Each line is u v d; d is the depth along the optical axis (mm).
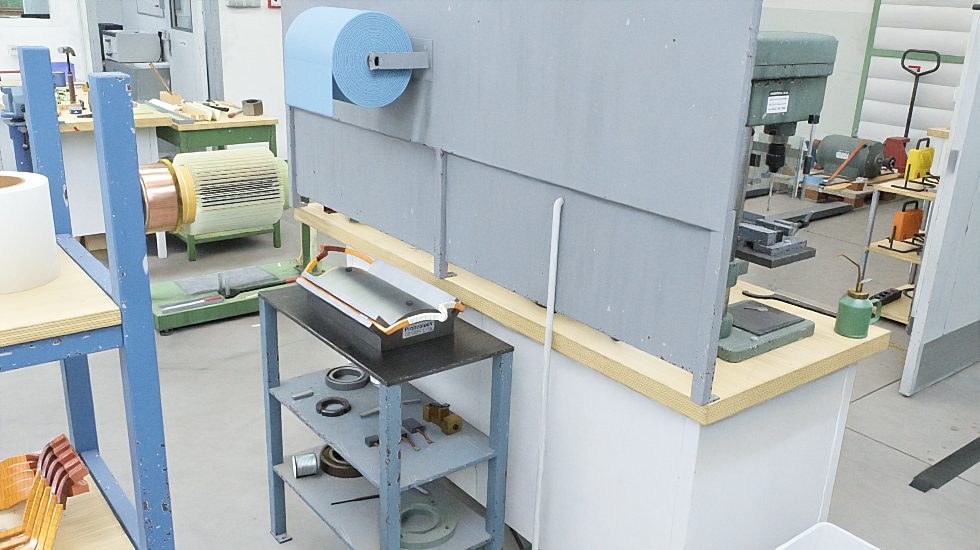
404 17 2229
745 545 2022
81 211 4728
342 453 2118
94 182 4728
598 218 1817
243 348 3901
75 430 1355
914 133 8001
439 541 2186
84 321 960
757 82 1702
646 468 1899
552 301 1961
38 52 1177
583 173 1805
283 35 2794
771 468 1995
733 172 1514
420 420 2291
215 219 4055
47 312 959
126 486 2822
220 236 5116
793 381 1854
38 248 1025
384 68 2099
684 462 1800
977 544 2708
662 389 1759
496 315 2168
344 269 2316
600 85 1723
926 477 3063
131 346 999
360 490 2410
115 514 1229
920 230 4881
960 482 3055
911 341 3624
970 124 3312
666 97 1596
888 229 6411
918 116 7946
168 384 3531
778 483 2038
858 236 6186
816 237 6114
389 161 2443
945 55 7658
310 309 2258
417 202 2364
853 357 1999
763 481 1989
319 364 3772
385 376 1894
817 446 2110
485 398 2348
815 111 1858
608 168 1745
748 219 6219
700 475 1802
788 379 1838
